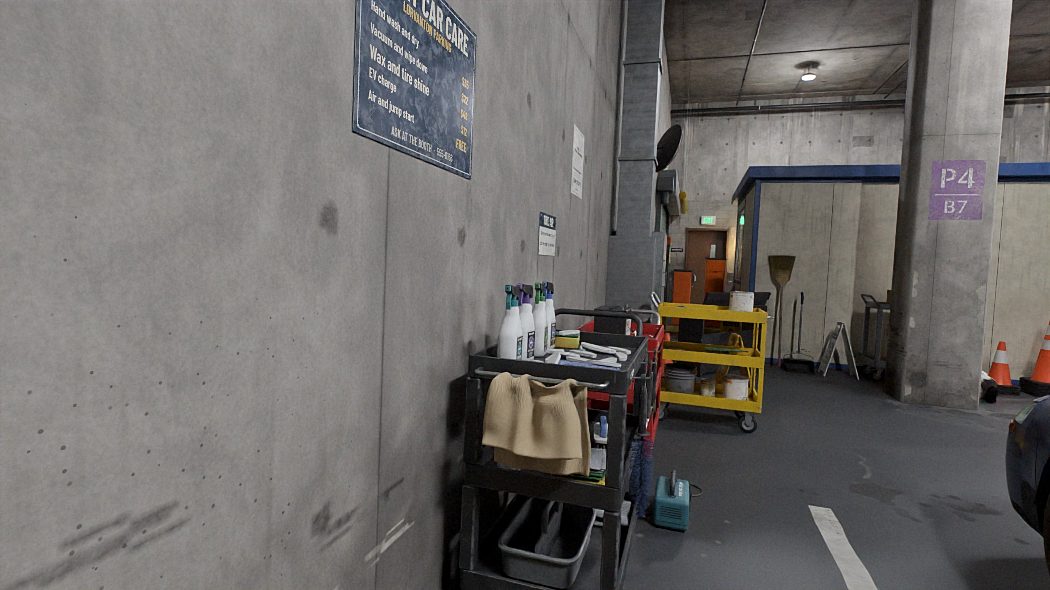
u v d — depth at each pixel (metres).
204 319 0.763
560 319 2.896
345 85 1.037
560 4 2.534
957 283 4.590
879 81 10.887
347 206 1.064
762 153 12.399
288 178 0.905
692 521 2.330
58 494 0.596
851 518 2.426
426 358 1.424
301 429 0.971
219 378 0.793
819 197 6.217
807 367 6.154
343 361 1.079
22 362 0.557
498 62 1.806
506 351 1.508
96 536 0.637
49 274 0.576
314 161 0.965
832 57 9.794
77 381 0.608
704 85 11.576
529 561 1.526
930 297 4.655
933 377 4.665
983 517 2.496
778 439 3.534
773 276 6.301
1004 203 5.673
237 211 0.808
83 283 0.608
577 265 3.250
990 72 4.475
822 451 3.332
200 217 0.748
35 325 0.566
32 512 0.573
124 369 0.658
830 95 11.856
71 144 0.589
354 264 1.096
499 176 1.876
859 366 6.135
